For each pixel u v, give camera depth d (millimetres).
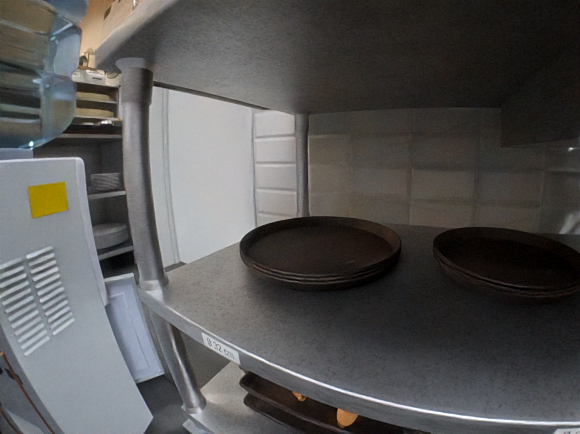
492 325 228
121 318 479
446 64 316
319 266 381
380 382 172
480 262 368
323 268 374
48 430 175
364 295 317
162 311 266
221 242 1198
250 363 203
